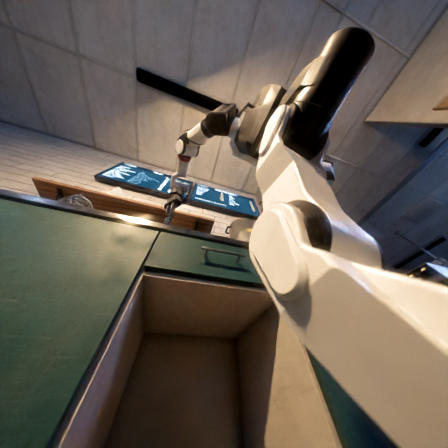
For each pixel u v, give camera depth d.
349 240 0.186
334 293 0.121
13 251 0.359
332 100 0.343
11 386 0.221
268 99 0.515
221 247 0.597
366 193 2.794
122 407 0.529
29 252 0.368
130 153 2.244
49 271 0.350
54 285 0.332
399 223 3.275
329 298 0.124
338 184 2.663
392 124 1.804
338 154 2.353
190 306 0.559
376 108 1.967
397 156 2.403
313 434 0.329
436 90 1.447
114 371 0.378
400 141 2.268
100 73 1.722
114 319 0.326
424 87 1.540
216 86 1.823
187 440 0.517
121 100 1.872
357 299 0.110
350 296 0.114
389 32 1.607
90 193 1.039
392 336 0.096
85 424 0.275
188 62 1.688
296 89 0.390
